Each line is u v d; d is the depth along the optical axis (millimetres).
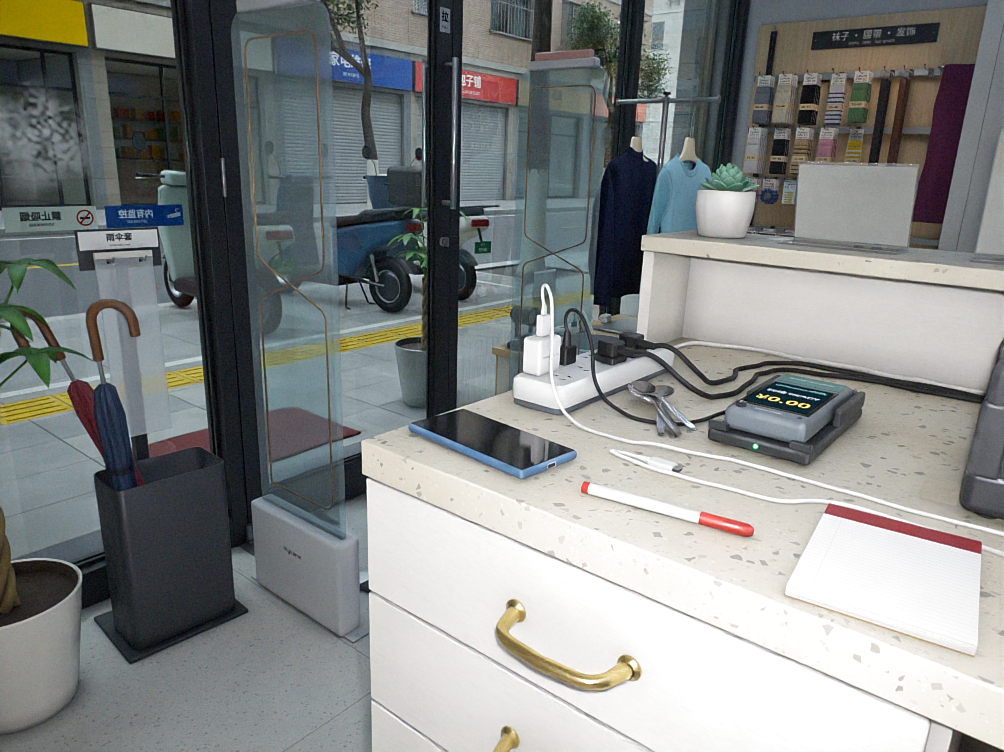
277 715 1572
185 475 1722
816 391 773
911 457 711
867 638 431
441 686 706
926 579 480
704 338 1163
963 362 943
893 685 426
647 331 1086
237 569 2119
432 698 719
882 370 1006
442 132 2552
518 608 610
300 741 1504
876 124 3772
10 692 1456
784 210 4311
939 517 581
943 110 3537
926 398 904
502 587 623
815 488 632
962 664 409
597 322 3475
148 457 1825
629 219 3179
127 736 1501
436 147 2545
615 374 864
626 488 619
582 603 570
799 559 515
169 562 1741
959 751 1044
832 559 501
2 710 1467
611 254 3081
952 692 406
